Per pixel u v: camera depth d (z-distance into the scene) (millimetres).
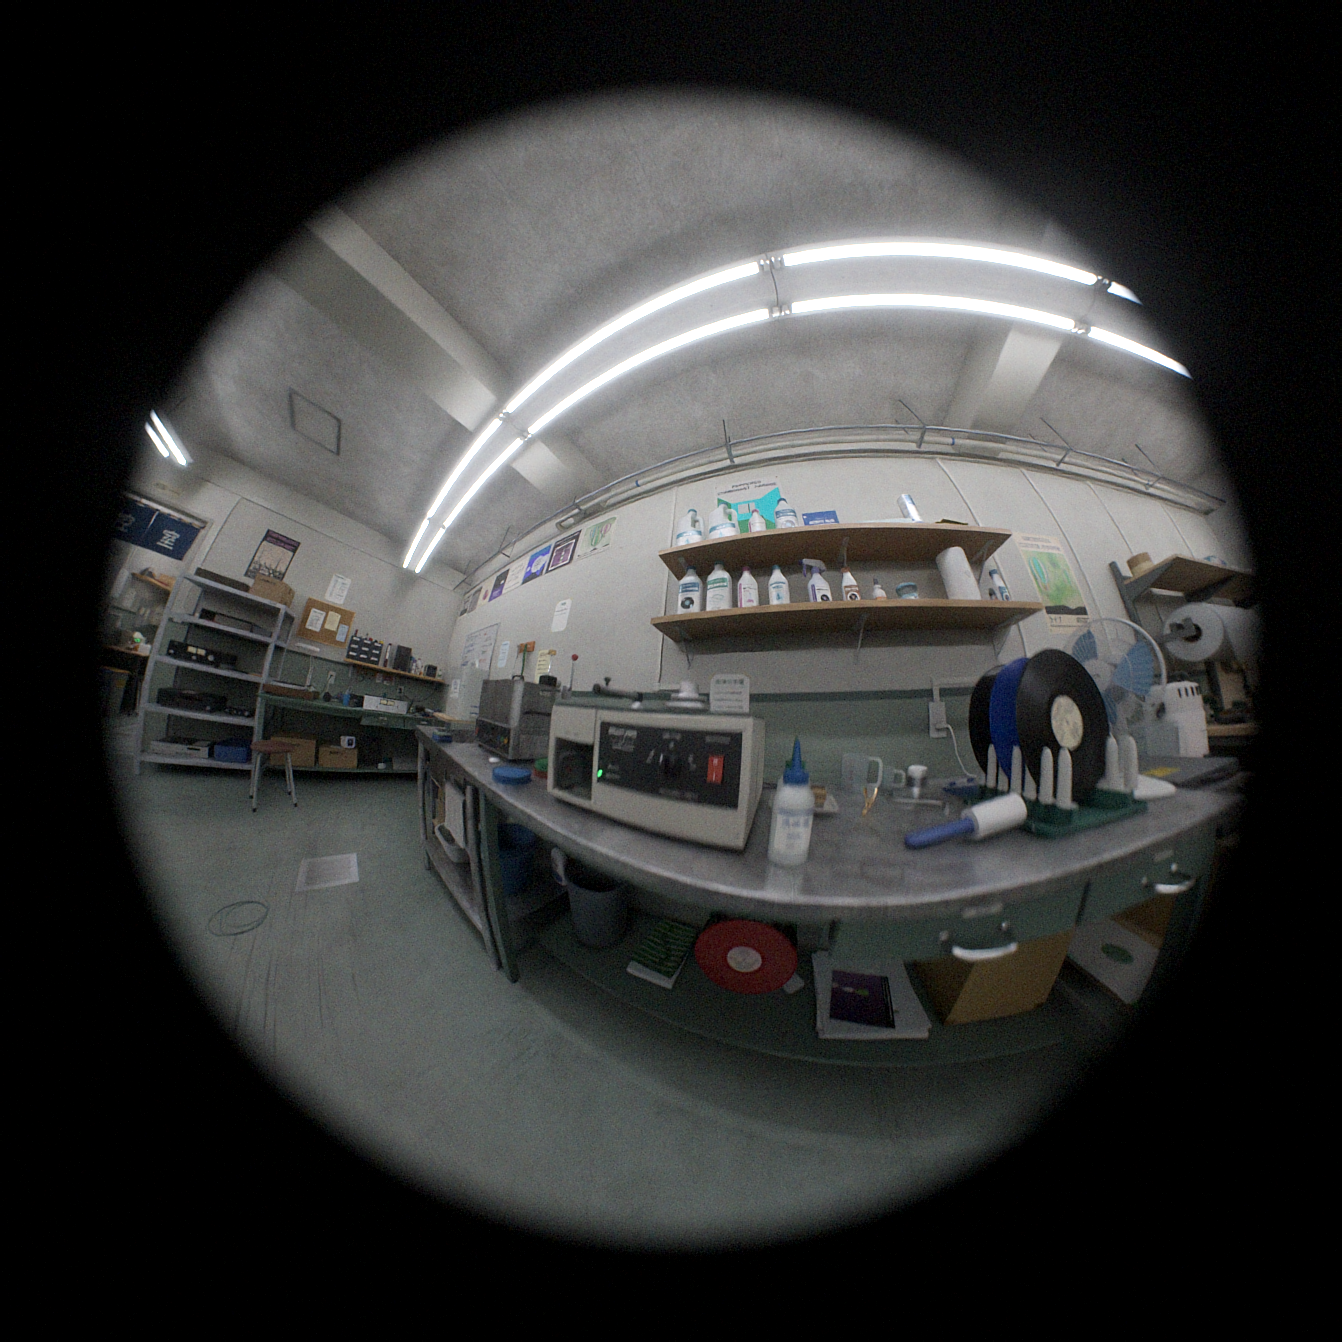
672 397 868
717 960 422
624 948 541
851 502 817
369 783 1153
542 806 401
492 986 305
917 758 563
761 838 346
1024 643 409
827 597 687
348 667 1232
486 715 776
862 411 727
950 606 453
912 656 634
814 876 220
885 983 253
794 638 826
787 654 825
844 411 766
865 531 614
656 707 986
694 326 394
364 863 473
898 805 390
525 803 395
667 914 752
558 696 880
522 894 666
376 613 1499
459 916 529
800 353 542
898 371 446
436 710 1977
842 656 743
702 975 441
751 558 874
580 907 555
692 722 368
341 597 1115
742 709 848
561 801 449
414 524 1454
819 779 690
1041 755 151
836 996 272
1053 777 127
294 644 709
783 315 320
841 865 231
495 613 1846
